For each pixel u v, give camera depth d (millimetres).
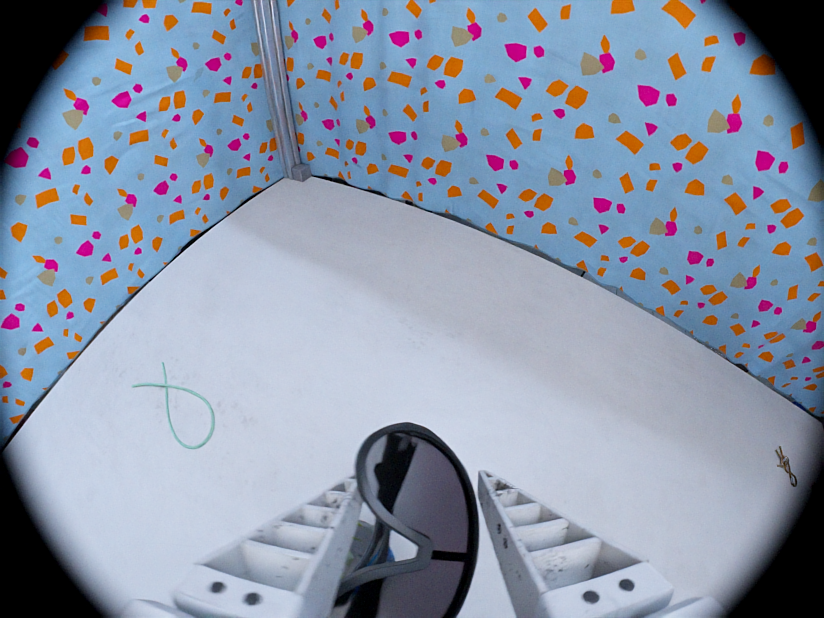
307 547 80
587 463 312
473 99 403
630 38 212
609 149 340
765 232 244
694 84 202
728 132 211
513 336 432
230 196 595
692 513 244
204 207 543
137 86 278
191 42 309
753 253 275
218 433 317
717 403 347
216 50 360
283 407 351
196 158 462
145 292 456
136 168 359
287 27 406
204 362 378
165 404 328
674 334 442
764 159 194
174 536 221
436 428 347
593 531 69
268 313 440
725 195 261
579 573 62
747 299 318
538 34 271
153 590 171
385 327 434
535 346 422
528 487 299
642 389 375
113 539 193
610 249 455
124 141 312
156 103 325
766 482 241
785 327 282
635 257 439
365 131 546
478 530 122
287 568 64
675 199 327
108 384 329
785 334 294
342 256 522
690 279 384
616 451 318
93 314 373
